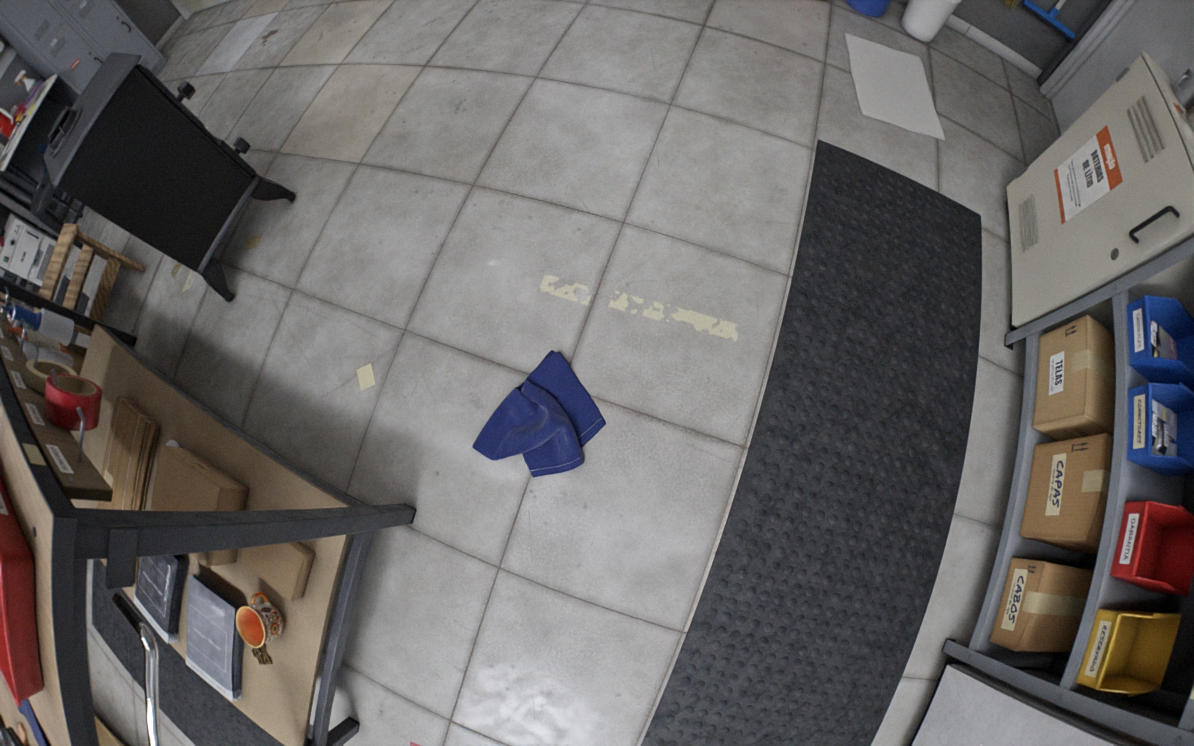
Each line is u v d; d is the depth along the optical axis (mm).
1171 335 579
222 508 755
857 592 977
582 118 1274
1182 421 522
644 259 1169
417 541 1034
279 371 1136
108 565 253
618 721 932
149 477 846
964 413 1057
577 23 1379
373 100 1338
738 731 912
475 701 946
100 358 934
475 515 1046
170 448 779
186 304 1203
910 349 1099
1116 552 522
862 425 1063
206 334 1173
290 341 1154
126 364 922
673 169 1226
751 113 1269
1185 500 520
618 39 1353
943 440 1046
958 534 994
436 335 1142
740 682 942
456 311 1153
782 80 1301
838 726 899
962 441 1043
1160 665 362
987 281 1141
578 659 970
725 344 1117
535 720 935
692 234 1181
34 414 270
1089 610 521
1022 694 600
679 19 1375
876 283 1140
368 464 1076
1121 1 650
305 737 718
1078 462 725
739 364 1106
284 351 1148
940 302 1125
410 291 1170
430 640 981
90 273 1287
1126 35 717
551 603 1000
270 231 1240
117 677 888
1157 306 558
